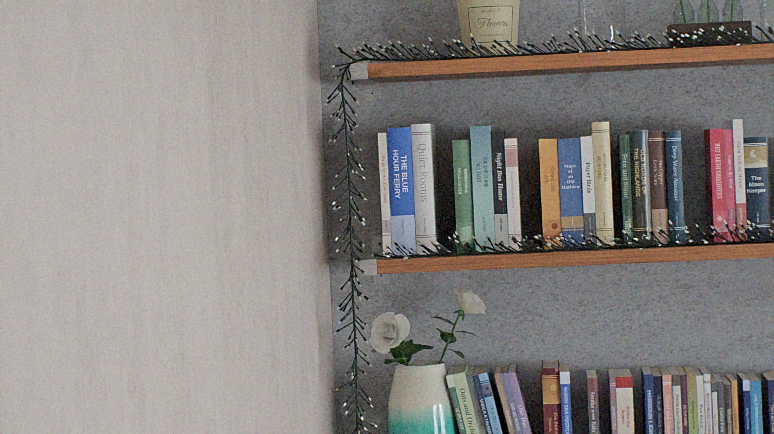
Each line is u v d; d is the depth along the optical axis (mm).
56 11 1873
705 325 3996
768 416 3811
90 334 1952
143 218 2230
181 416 2402
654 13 3985
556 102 4006
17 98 1721
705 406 3803
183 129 2499
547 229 3808
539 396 4028
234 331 2826
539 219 4016
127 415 2102
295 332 3486
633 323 4008
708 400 3801
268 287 3181
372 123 4037
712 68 3979
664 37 3985
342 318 3771
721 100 3980
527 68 3732
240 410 2848
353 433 4060
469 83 4019
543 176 3805
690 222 3992
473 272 4030
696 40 3708
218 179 2747
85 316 1934
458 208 3823
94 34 2027
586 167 3792
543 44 3724
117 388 2060
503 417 4035
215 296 2680
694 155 3987
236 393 2819
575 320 4017
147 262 2241
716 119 3982
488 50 3759
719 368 3997
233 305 2827
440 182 4030
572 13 3998
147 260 2242
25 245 1726
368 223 4044
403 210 3829
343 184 4046
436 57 3761
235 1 2970
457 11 4016
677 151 3778
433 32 4022
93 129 2004
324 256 3980
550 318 4021
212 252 2672
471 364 4037
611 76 3996
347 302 3792
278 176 3356
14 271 1687
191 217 2528
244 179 2981
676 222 3782
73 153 1915
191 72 2574
